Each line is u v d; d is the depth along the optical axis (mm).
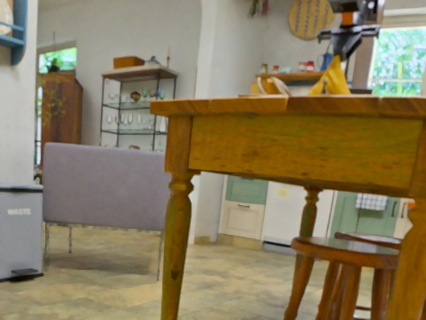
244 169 965
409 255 784
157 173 2232
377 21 1167
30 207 2117
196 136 1025
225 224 4200
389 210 3253
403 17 3432
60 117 5240
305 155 873
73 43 5908
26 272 2115
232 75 3838
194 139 1030
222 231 4237
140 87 5186
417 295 795
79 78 5795
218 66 3632
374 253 1013
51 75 5055
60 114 5228
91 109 5769
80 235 3934
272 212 3870
